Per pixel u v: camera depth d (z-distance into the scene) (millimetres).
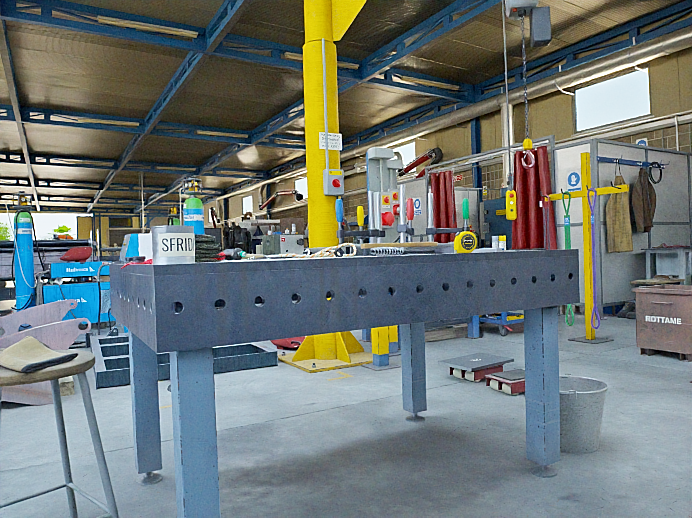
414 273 1524
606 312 6411
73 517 1478
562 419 2118
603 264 5982
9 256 6735
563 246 6360
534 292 1783
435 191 8439
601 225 5970
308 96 4110
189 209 5939
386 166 3879
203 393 1267
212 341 1225
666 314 3759
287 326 1321
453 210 8140
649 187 6235
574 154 6177
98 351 4222
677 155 6848
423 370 2617
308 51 4097
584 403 2080
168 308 1175
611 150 6087
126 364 3979
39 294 6049
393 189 4263
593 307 4475
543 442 1893
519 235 6709
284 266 1319
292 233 9755
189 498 1246
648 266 6180
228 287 1245
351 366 3921
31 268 6117
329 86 4092
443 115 12358
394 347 4358
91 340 4822
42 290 6120
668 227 6708
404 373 2635
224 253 1686
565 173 6297
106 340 4948
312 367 3825
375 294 1455
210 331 1222
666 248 5947
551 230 6394
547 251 1819
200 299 1211
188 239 1226
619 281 6140
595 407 2091
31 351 1219
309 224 4158
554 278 1843
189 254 1228
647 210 6187
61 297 6215
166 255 1199
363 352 4352
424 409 2619
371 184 3811
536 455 1922
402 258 1503
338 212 2018
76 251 6473
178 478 1279
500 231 10357
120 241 27153
